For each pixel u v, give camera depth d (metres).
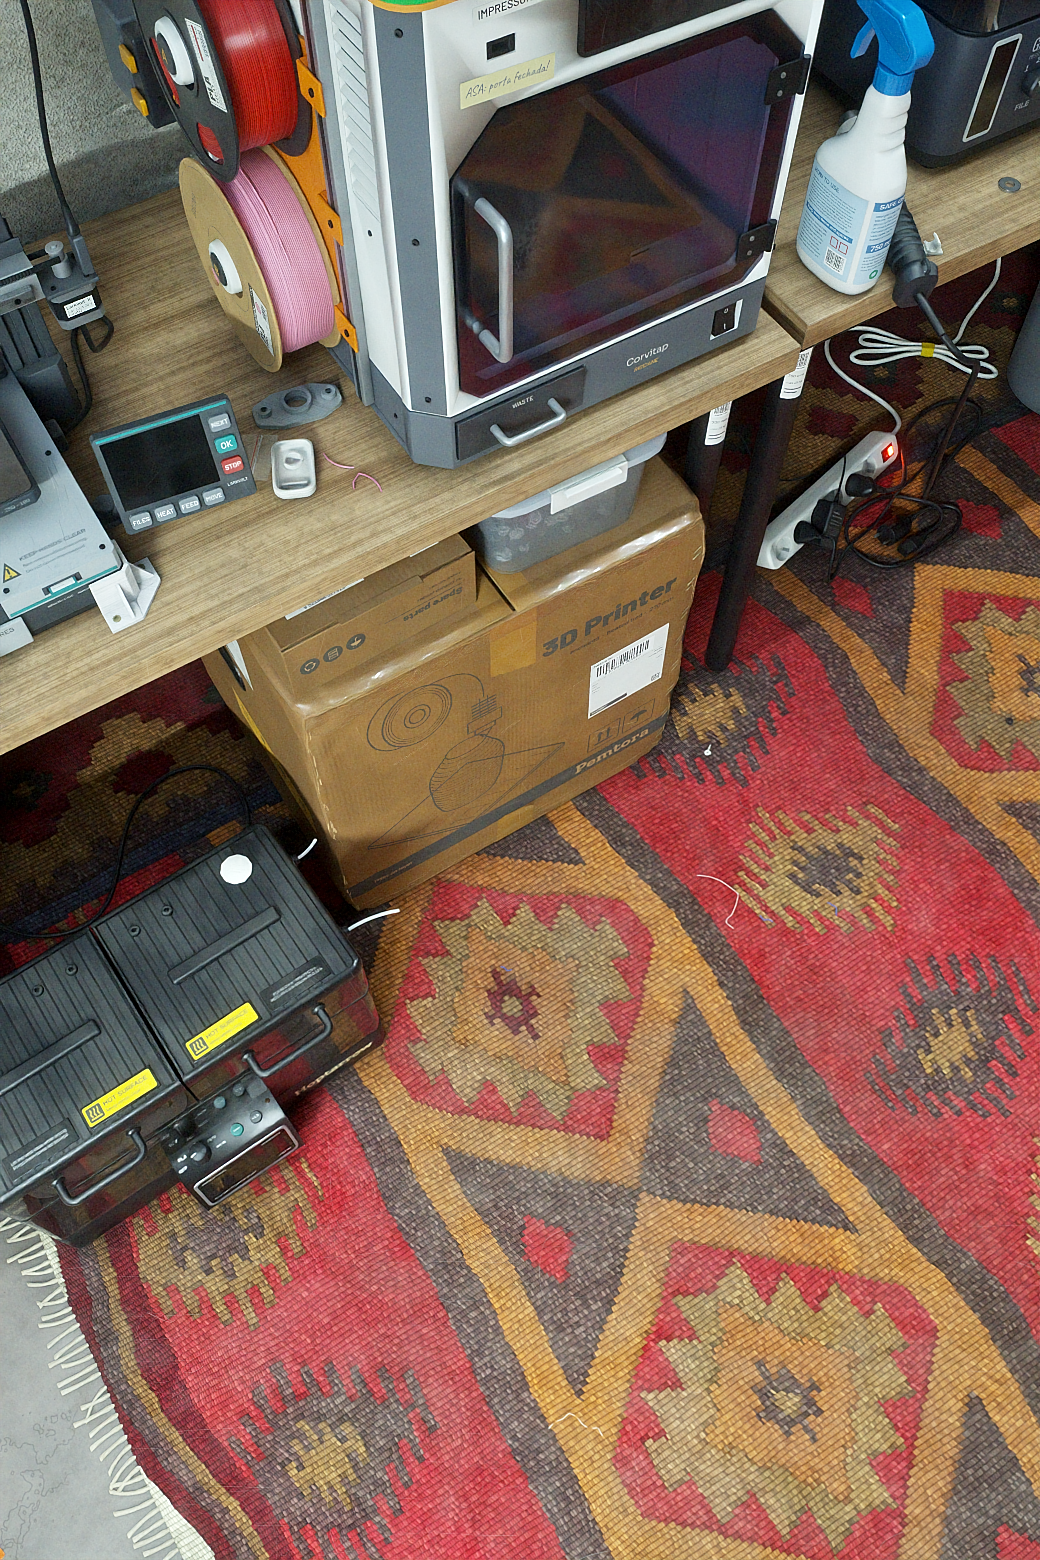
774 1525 1.401
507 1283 1.527
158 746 1.890
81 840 1.815
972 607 2.013
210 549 1.146
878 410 2.218
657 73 1.221
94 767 1.873
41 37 1.220
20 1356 1.490
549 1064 1.658
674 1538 1.395
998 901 1.768
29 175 1.323
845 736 1.897
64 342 1.276
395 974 1.717
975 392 2.241
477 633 1.346
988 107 1.344
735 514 2.105
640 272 1.206
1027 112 1.392
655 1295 1.520
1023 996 1.701
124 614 1.106
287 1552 1.386
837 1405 1.460
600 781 1.857
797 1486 1.420
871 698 1.929
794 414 1.470
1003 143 1.434
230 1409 1.459
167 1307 1.513
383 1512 1.406
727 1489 1.419
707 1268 1.534
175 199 1.384
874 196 1.197
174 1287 1.524
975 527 2.092
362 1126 1.618
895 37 1.087
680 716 1.914
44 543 1.064
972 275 2.390
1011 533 2.086
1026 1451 1.433
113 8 1.097
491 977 1.715
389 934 1.746
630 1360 1.484
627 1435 1.445
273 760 1.686
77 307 1.091
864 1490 1.416
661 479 1.439
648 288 1.195
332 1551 1.387
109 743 1.893
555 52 0.873
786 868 1.793
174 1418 1.455
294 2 0.906
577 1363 1.483
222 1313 1.510
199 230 1.182
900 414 2.214
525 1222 1.562
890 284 1.316
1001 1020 1.684
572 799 1.847
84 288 1.081
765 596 2.023
